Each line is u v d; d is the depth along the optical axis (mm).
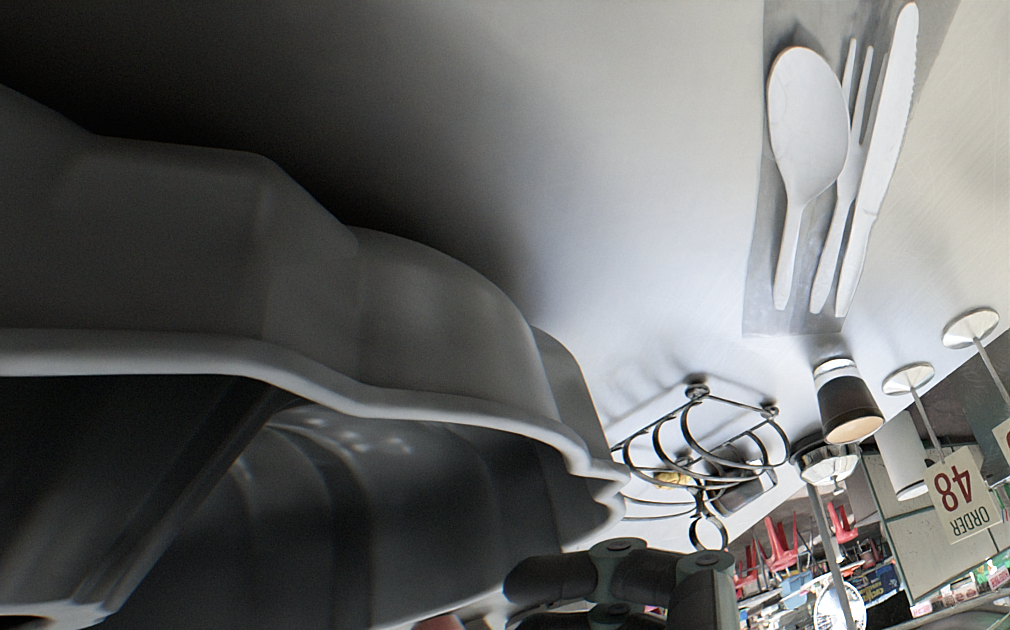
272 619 175
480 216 142
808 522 5065
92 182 75
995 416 1745
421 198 131
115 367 61
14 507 93
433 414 94
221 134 104
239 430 130
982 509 346
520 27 108
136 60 90
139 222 75
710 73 133
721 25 124
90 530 101
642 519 301
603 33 115
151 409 112
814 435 435
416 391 92
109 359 60
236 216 83
